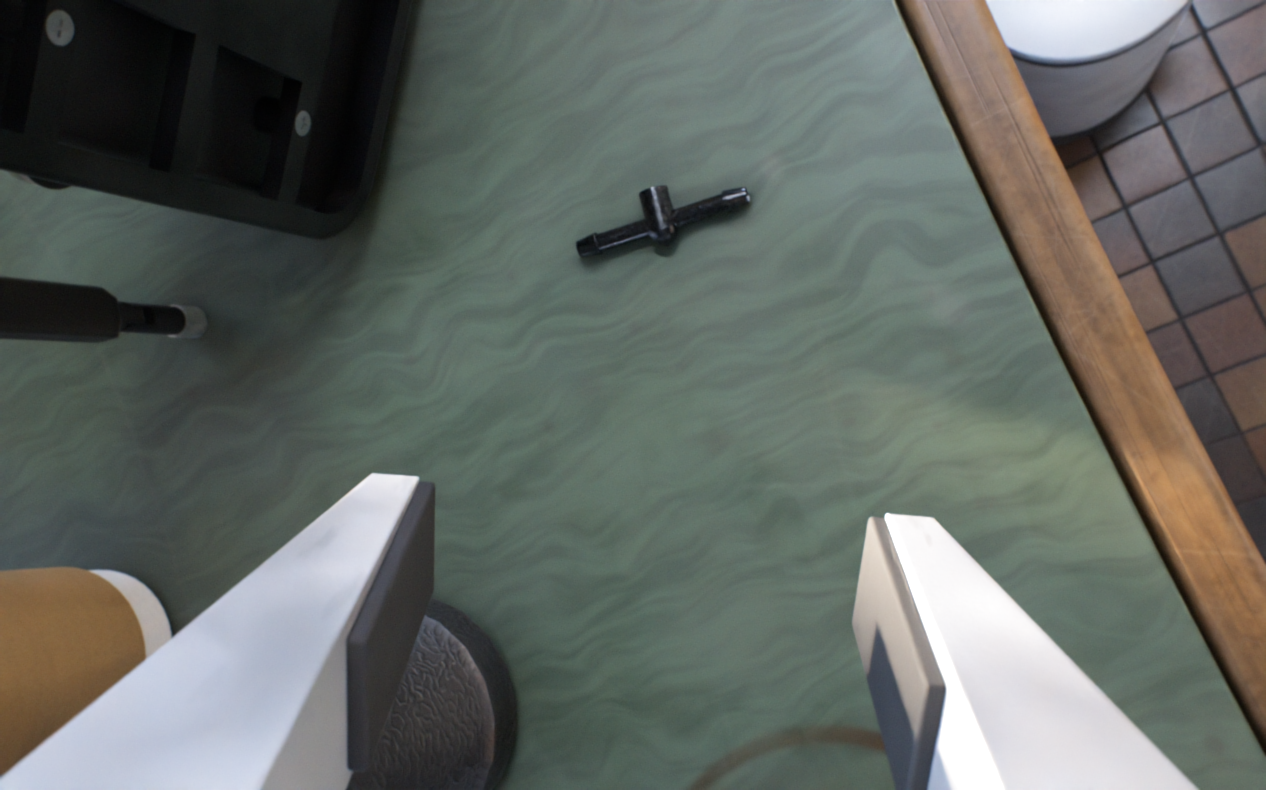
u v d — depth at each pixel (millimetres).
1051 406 267
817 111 282
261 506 329
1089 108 975
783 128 285
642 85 295
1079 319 266
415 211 314
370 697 111
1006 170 270
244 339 330
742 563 288
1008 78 270
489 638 305
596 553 300
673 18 293
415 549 127
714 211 284
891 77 277
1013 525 270
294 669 99
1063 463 266
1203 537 259
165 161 242
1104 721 101
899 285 277
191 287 335
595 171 299
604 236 292
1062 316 267
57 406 348
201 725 92
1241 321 1034
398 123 315
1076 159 1071
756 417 287
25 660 279
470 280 310
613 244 292
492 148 307
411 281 315
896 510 277
